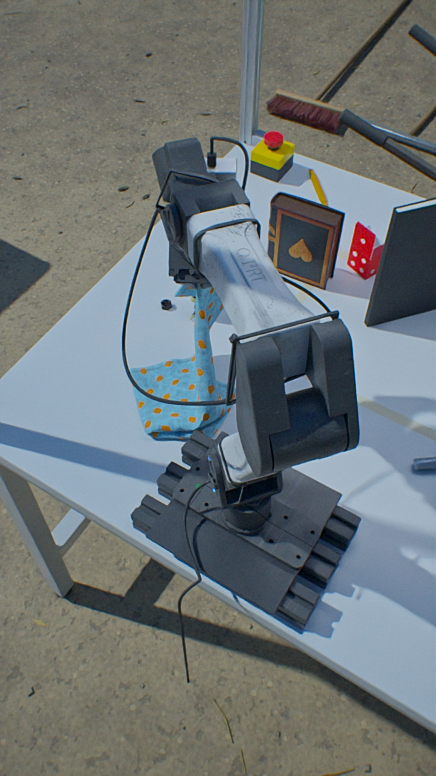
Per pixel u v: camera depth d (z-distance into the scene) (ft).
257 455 1.864
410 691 2.751
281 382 1.778
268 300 1.895
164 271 4.213
